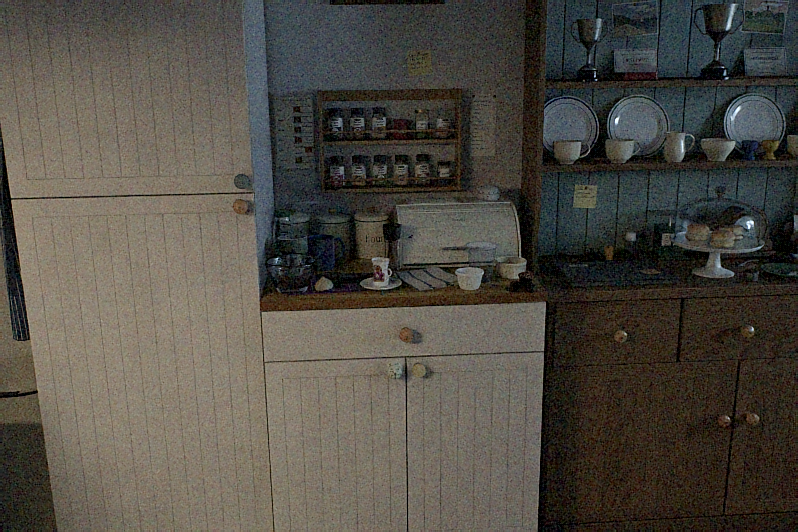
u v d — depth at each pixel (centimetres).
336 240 237.2
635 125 257.8
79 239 200.7
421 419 219.1
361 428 218.5
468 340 214.2
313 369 213.0
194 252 203.7
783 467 249.5
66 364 208.7
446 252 233.5
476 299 210.2
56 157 195.2
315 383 214.2
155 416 214.3
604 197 265.8
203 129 196.0
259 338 210.8
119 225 200.5
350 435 218.8
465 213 238.9
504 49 253.2
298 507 223.2
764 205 270.9
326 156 257.9
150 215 200.5
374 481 222.9
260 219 214.8
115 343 208.3
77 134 194.1
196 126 195.7
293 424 216.7
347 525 225.8
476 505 227.3
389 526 226.9
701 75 244.8
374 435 219.3
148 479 218.8
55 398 210.8
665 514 250.6
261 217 217.5
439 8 248.5
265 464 220.2
